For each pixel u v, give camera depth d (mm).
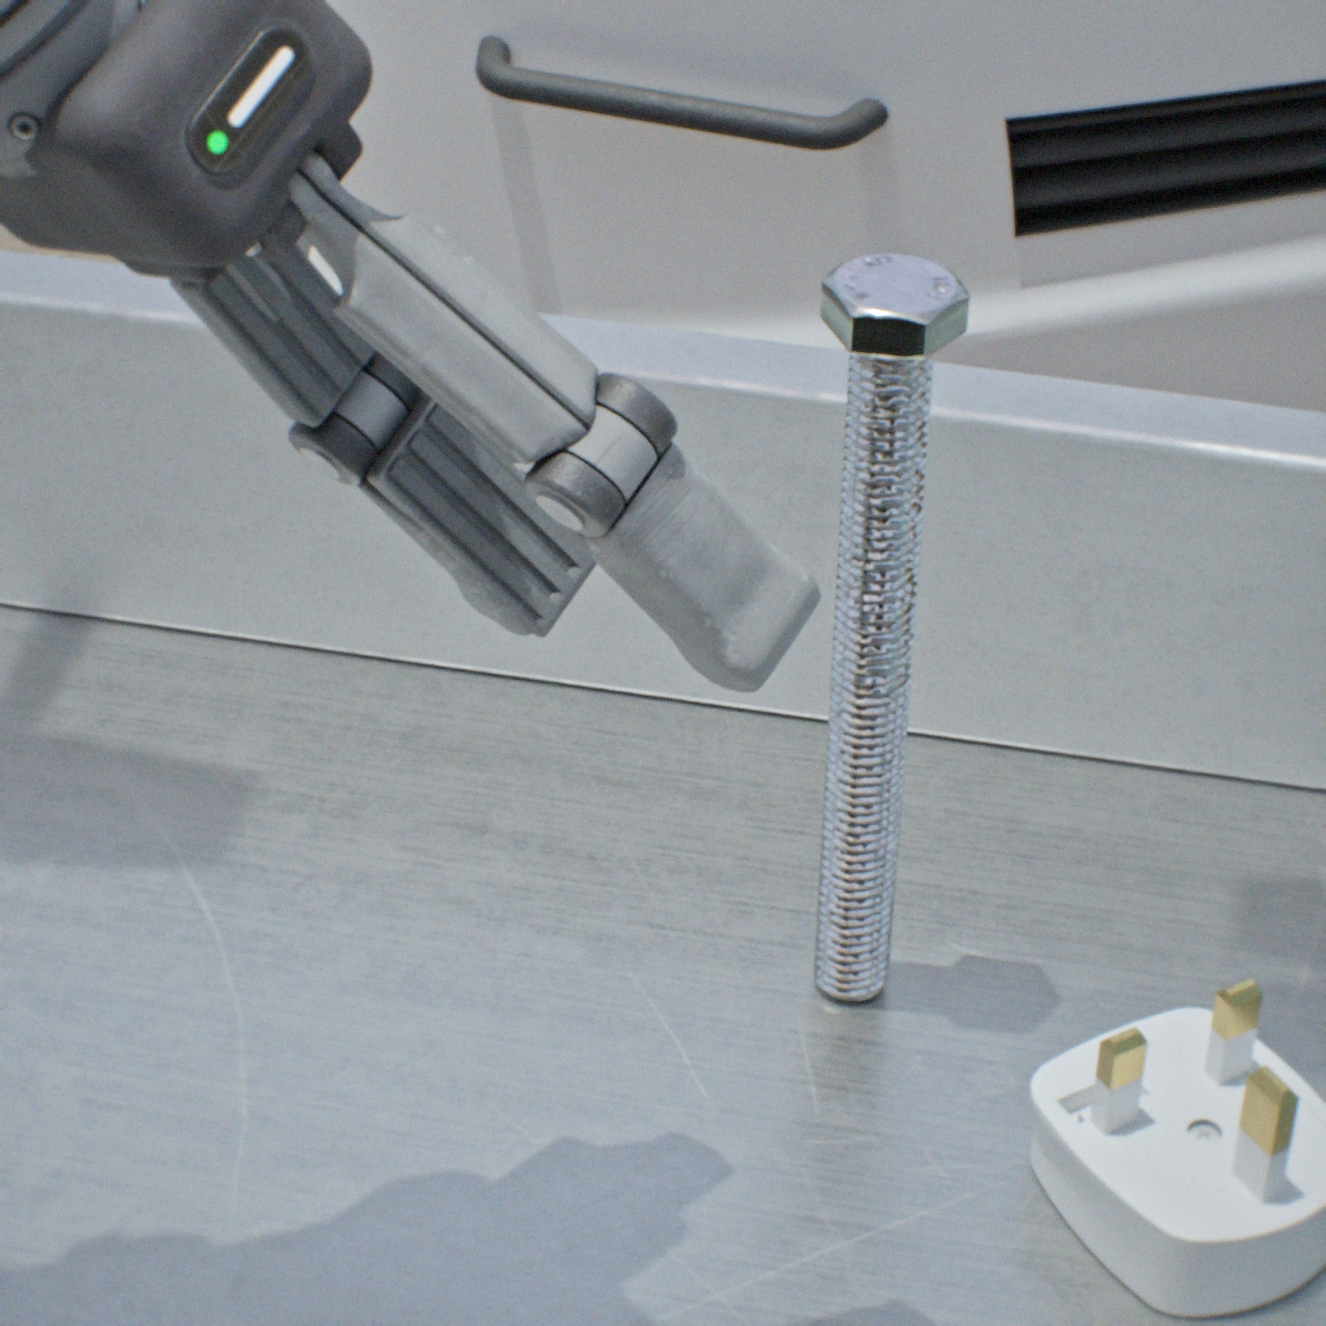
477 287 414
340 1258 535
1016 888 610
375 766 635
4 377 641
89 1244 535
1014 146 1698
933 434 607
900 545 531
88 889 605
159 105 384
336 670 659
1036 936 600
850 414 521
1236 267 1696
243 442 638
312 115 395
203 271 410
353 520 643
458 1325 524
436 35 1756
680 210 1752
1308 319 1700
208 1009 581
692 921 602
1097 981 590
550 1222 542
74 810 623
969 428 604
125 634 667
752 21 1681
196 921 599
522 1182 549
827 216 1731
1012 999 586
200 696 651
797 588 442
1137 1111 536
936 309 504
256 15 389
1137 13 1636
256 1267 533
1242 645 618
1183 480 601
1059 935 600
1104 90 1660
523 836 620
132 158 384
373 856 614
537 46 1729
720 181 1736
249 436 637
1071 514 610
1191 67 1645
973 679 635
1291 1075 546
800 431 612
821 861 572
